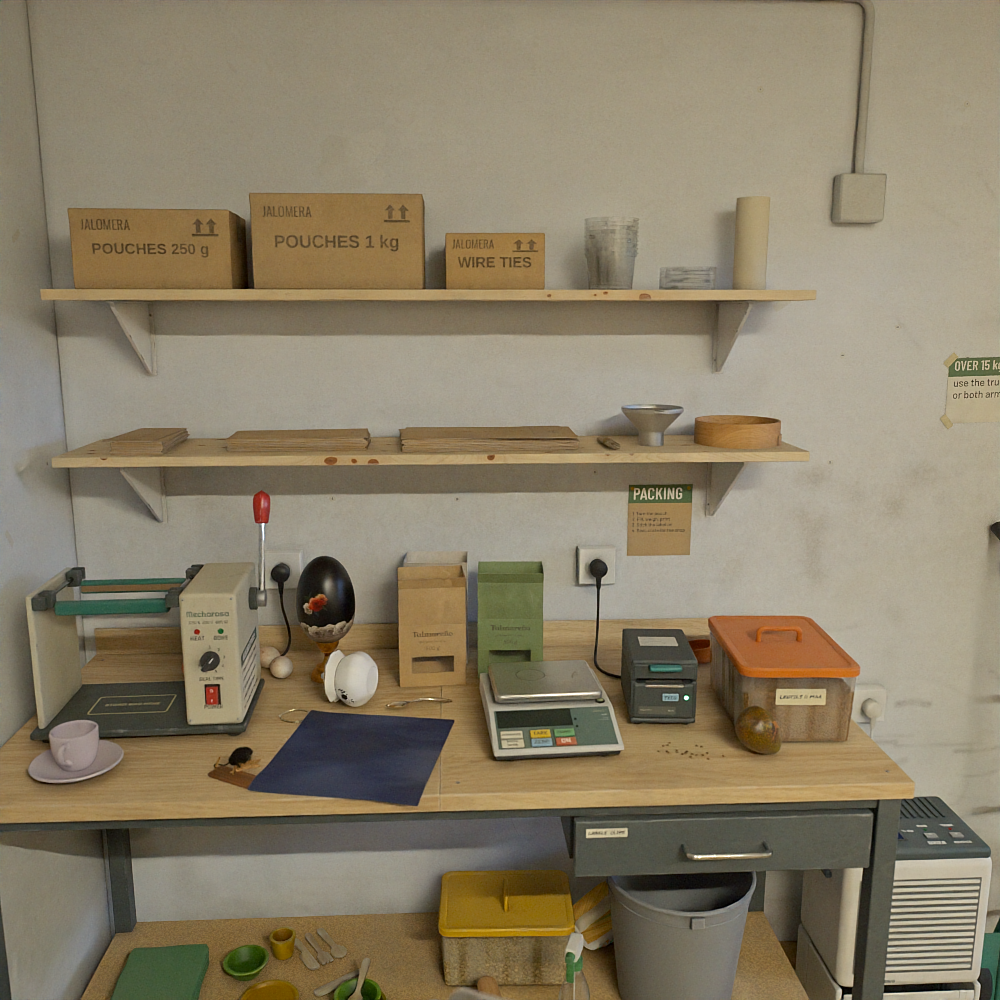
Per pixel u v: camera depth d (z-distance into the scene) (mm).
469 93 1963
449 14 1932
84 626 2143
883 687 2252
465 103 1967
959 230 2072
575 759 1642
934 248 2077
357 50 1936
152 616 2147
